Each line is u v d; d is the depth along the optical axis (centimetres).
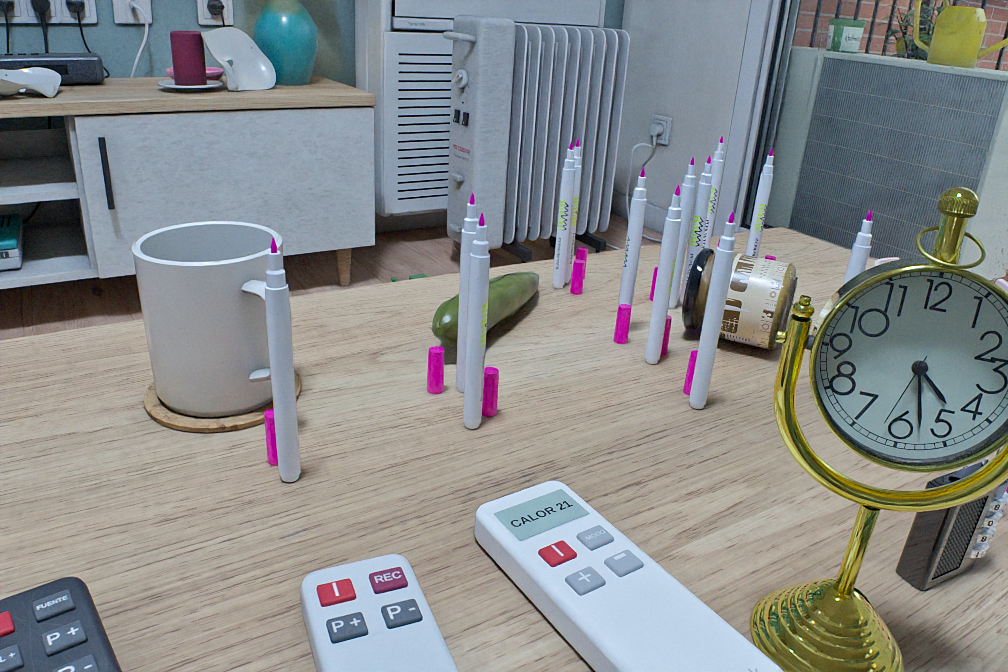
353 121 161.1
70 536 33.1
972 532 33.0
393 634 27.0
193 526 34.4
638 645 27.2
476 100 169.8
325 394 46.6
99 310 158.7
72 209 172.3
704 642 27.5
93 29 165.7
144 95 142.0
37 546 32.3
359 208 169.6
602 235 233.8
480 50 165.0
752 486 40.1
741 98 205.3
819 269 76.4
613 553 31.9
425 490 38.1
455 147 181.9
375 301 61.1
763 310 53.2
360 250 206.1
